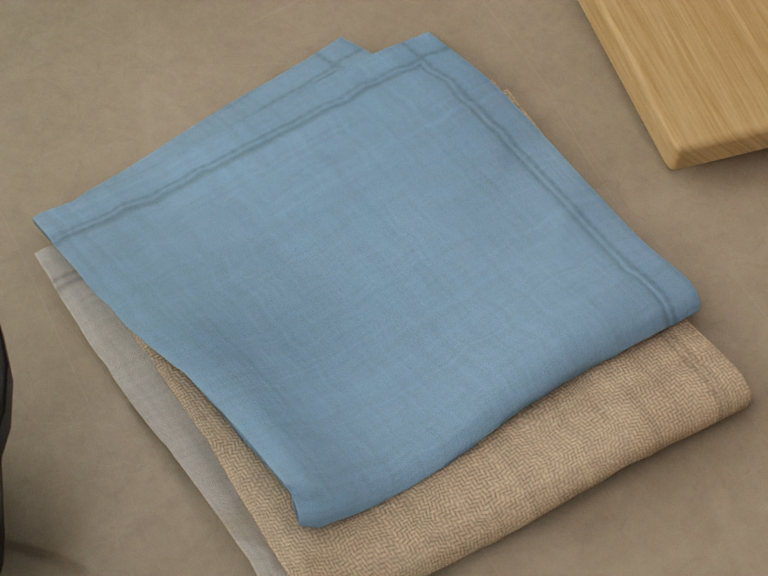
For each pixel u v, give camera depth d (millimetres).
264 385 384
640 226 433
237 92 449
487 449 387
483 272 409
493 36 462
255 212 415
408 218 416
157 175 423
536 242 414
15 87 447
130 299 396
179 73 452
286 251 410
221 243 410
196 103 447
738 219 435
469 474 384
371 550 371
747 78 435
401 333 400
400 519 377
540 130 447
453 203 419
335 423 383
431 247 412
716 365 400
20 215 427
